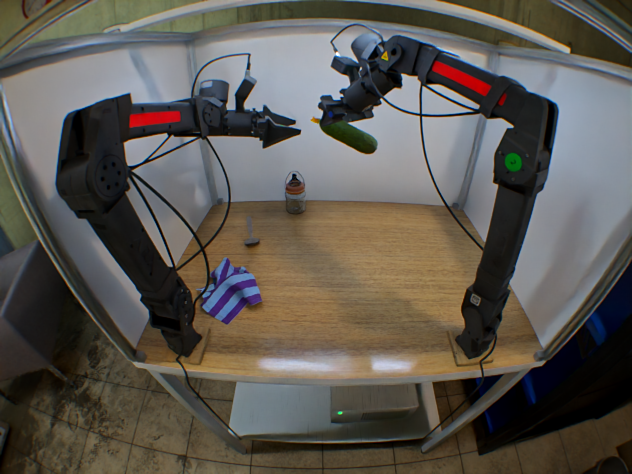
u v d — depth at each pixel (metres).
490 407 1.146
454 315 0.593
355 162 0.855
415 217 0.889
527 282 0.592
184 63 0.575
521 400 0.877
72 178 0.215
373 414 0.979
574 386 0.606
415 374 0.490
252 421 1.032
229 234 0.797
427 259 0.733
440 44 0.586
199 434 1.153
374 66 0.401
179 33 0.478
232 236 0.790
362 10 0.948
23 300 0.893
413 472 1.061
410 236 0.808
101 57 0.289
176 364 0.483
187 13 0.316
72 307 1.657
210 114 0.425
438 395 1.352
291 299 0.620
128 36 0.320
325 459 1.116
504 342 0.536
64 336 1.454
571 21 0.790
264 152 0.825
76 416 1.072
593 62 0.268
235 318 0.575
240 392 1.125
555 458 0.999
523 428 0.810
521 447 1.085
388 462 1.103
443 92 0.686
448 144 0.801
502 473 1.002
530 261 0.580
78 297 0.341
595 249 0.374
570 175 0.422
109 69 0.321
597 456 0.935
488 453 1.091
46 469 0.778
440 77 0.321
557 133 0.436
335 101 0.473
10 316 0.765
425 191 0.923
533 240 0.567
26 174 0.203
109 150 0.229
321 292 0.637
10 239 1.324
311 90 0.696
